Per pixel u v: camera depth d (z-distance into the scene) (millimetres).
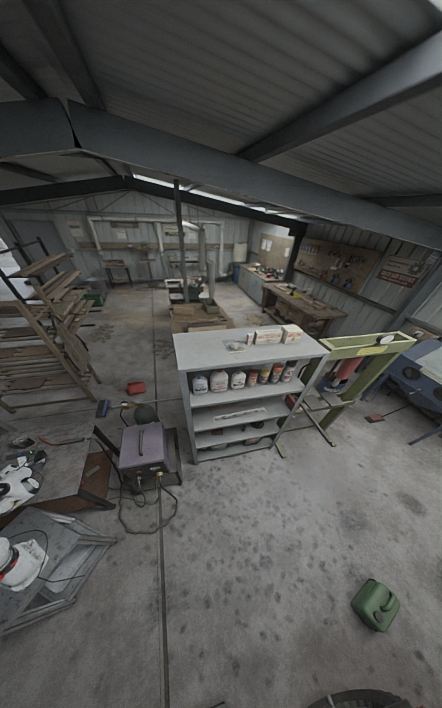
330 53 545
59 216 5456
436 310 2487
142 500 1848
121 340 4054
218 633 1280
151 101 1001
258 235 6423
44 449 1446
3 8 637
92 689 1117
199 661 1198
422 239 1927
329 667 1198
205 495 1898
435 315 2522
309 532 1704
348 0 433
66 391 2894
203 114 1019
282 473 2084
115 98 1054
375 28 474
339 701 1052
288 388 1433
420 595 1440
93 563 1427
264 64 644
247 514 1791
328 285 3938
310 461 2197
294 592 1431
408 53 478
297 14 479
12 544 1100
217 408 1720
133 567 1502
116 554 1555
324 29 501
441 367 2423
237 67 680
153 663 1188
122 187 3255
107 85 944
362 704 1016
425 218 2120
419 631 1314
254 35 541
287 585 1456
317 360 1392
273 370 1369
